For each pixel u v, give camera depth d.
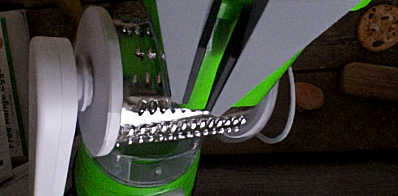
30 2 0.640
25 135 0.605
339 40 0.589
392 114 0.597
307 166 0.632
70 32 0.640
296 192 0.515
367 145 0.610
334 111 0.608
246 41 0.065
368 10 0.569
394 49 0.582
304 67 0.602
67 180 0.503
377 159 0.646
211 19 0.075
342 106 0.605
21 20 0.602
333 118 0.610
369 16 0.564
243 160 0.694
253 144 0.632
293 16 0.053
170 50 0.074
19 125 0.603
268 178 0.581
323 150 0.620
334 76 0.599
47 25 0.643
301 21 0.054
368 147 0.610
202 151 0.645
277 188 0.535
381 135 0.605
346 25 0.585
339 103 0.605
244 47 0.065
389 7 0.560
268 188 0.537
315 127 0.615
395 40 0.567
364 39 0.571
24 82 0.601
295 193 0.511
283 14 0.054
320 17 0.052
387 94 0.549
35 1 0.639
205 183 0.576
